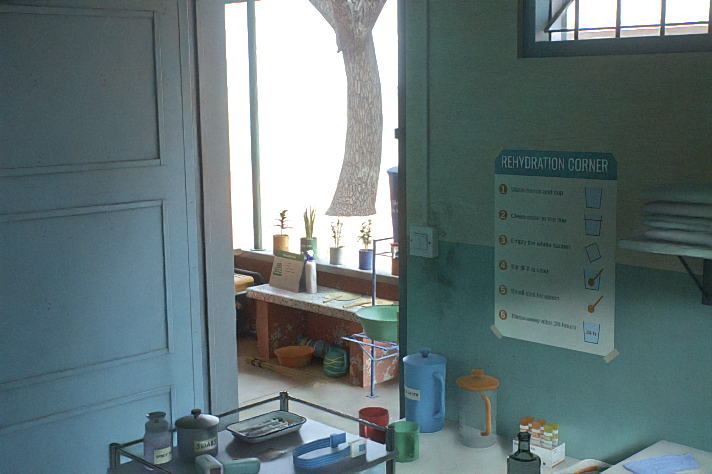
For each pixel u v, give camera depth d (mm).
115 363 3352
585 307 2414
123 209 3308
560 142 2408
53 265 3169
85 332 3272
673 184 2078
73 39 3130
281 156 18602
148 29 3305
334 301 5657
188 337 3550
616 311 2355
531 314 2533
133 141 3313
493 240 2592
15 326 3105
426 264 2773
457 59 2604
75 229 3206
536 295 2514
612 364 2381
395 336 4900
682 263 2081
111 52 3223
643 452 2225
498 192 2560
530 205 2493
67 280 3207
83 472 3325
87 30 3159
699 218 1959
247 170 19062
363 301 5626
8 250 3063
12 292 3086
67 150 3157
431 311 2781
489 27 2518
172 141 3415
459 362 2730
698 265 2192
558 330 2479
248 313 6690
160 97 3355
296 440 2298
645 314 2301
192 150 3472
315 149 17899
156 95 3349
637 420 2351
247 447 2258
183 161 3454
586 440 2461
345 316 5454
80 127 3179
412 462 2466
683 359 2246
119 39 3238
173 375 3525
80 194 3205
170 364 3511
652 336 2295
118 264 3326
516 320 2570
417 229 2740
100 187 3250
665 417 2297
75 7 3123
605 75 2298
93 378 3311
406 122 2761
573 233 2412
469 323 2686
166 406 3519
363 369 5449
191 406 3593
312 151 17964
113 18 3215
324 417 4989
